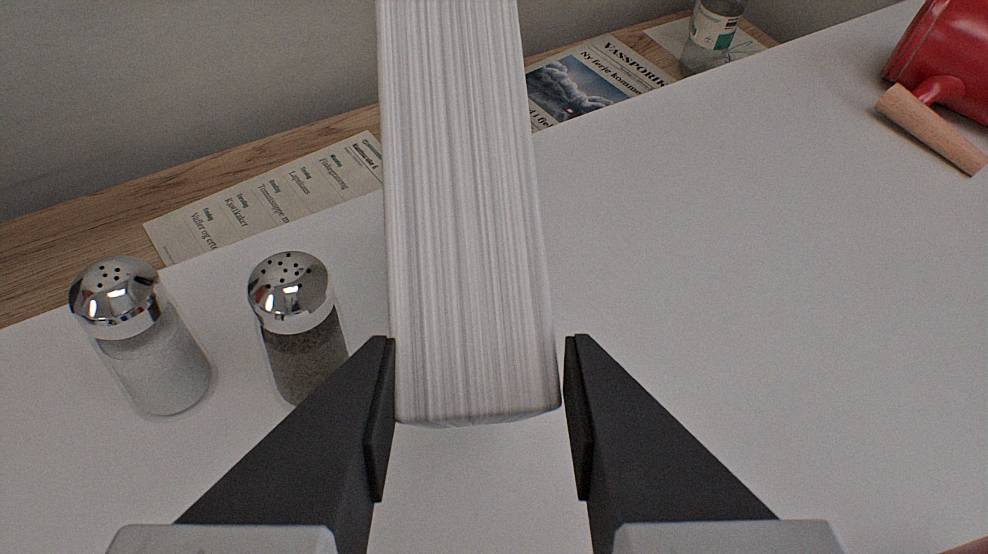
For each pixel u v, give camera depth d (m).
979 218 0.430
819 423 0.323
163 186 0.761
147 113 0.752
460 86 0.160
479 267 0.147
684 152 0.446
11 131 0.679
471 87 0.160
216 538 0.087
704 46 0.934
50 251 0.688
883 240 0.409
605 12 1.064
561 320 0.350
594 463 0.114
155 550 0.085
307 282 0.248
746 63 0.524
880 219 0.421
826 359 0.348
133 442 0.288
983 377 0.348
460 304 0.145
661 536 0.086
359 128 0.853
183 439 0.291
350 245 0.370
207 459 0.287
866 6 0.988
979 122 0.486
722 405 0.325
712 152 0.449
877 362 0.349
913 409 0.332
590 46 1.011
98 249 0.695
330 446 0.109
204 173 0.779
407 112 0.157
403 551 0.270
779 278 0.381
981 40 0.447
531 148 0.156
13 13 0.602
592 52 1.001
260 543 0.086
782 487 0.300
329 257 0.364
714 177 0.433
